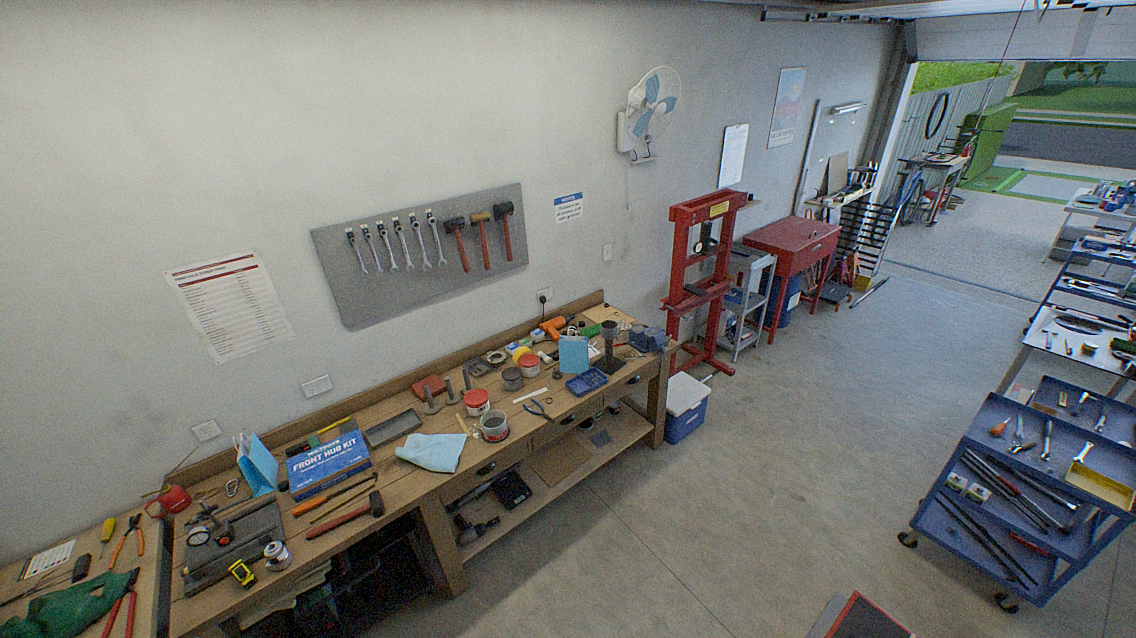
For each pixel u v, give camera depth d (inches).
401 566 85.91
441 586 87.40
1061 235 200.22
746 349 152.31
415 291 81.05
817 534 93.04
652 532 95.43
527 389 86.47
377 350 81.68
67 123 47.20
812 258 145.75
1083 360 92.65
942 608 79.20
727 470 108.67
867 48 155.56
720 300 133.23
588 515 99.77
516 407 82.11
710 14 101.32
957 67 321.24
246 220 61.19
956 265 201.42
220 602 53.47
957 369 137.45
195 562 55.44
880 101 178.76
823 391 131.84
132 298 56.55
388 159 69.91
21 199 47.16
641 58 93.76
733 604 81.98
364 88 63.97
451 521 89.87
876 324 161.94
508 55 75.48
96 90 47.62
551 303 105.54
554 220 96.17
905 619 78.06
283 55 56.71
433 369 90.29
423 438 75.68
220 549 58.42
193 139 54.37
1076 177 320.43
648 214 115.22
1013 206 269.43
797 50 128.80
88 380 56.84
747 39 112.88
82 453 59.36
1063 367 135.56
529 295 100.12
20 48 43.17
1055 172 334.61
